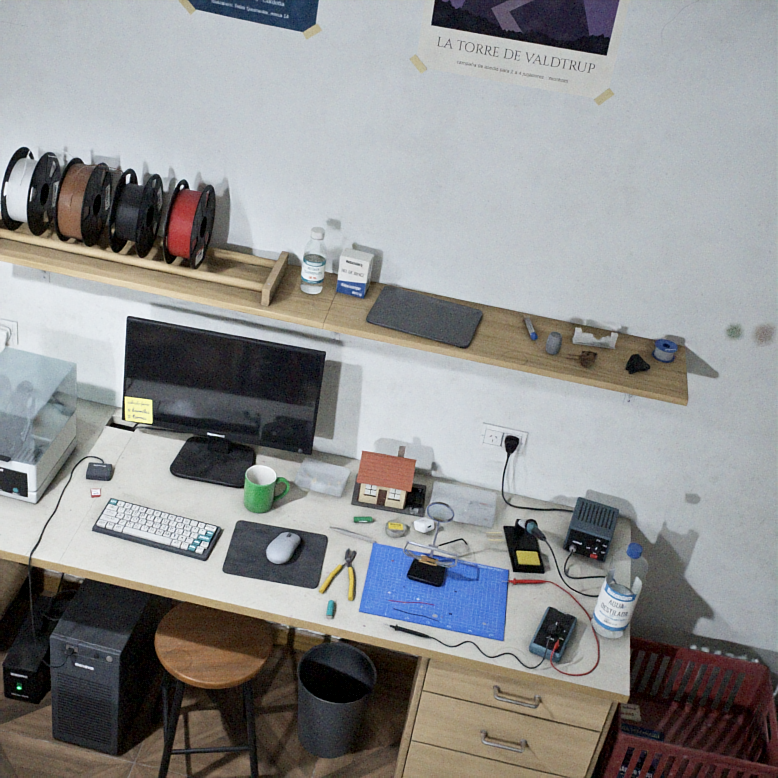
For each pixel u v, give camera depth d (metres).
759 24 2.512
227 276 2.873
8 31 2.833
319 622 2.815
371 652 3.700
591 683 2.767
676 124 2.658
